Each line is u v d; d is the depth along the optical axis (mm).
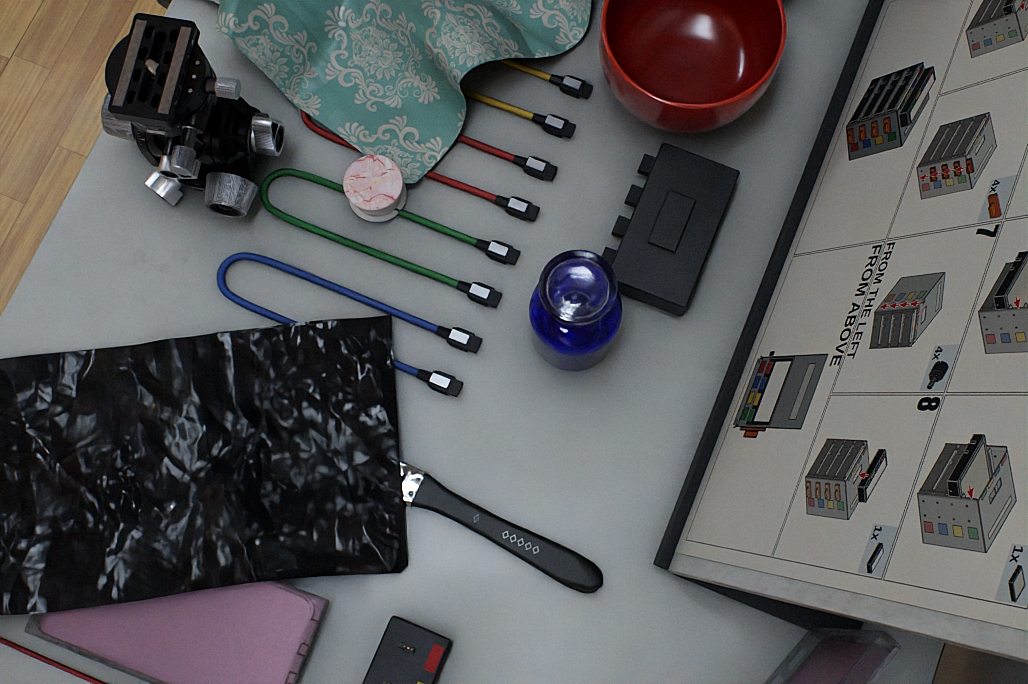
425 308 789
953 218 654
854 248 721
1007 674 702
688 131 773
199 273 796
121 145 819
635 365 779
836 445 650
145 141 759
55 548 735
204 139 752
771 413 716
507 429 769
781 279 775
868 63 808
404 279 794
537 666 732
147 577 725
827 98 825
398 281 794
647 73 812
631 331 785
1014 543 516
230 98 706
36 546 737
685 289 767
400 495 749
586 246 799
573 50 835
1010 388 560
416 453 765
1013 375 562
